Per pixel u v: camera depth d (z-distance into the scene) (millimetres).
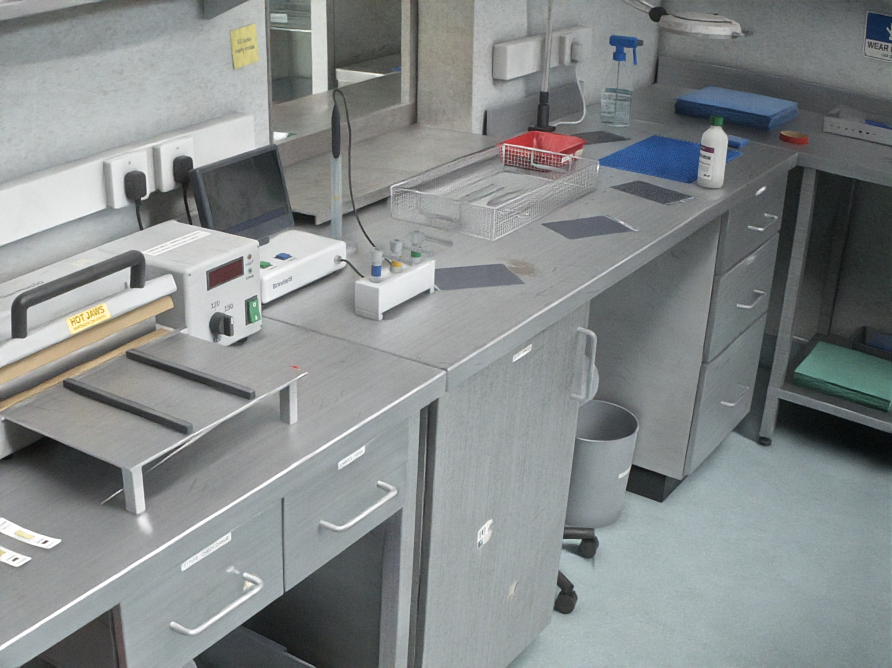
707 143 2486
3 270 1925
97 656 1462
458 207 2431
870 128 2953
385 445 1715
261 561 1570
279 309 1981
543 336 2006
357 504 1710
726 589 2742
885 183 2716
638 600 2729
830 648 2517
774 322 3726
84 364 1646
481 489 2014
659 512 3057
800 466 3225
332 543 1694
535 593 2382
